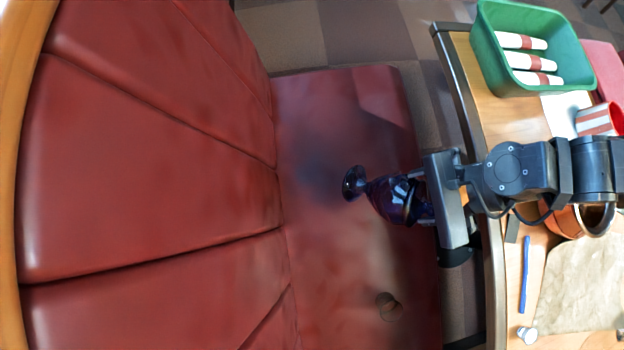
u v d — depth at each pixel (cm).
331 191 66.3
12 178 7.1
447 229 28.0
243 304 31.3
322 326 60.3
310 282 62.6
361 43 124.7
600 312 31.1
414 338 58.2
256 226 41.9
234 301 29.2
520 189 20.1
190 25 27.6
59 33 10.6
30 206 8.7
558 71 39.0
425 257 62.3
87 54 13.2
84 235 11.9
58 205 10.4
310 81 72.0
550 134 38.0
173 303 18.6
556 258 33.7
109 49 15.0
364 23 127.2
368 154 67.5
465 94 39.2
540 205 32.9
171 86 23.5
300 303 61.7
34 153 9.3
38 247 8.7
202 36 31.5
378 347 58.4
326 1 130.3
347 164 67.3
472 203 30.3
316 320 60.7
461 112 39.8
